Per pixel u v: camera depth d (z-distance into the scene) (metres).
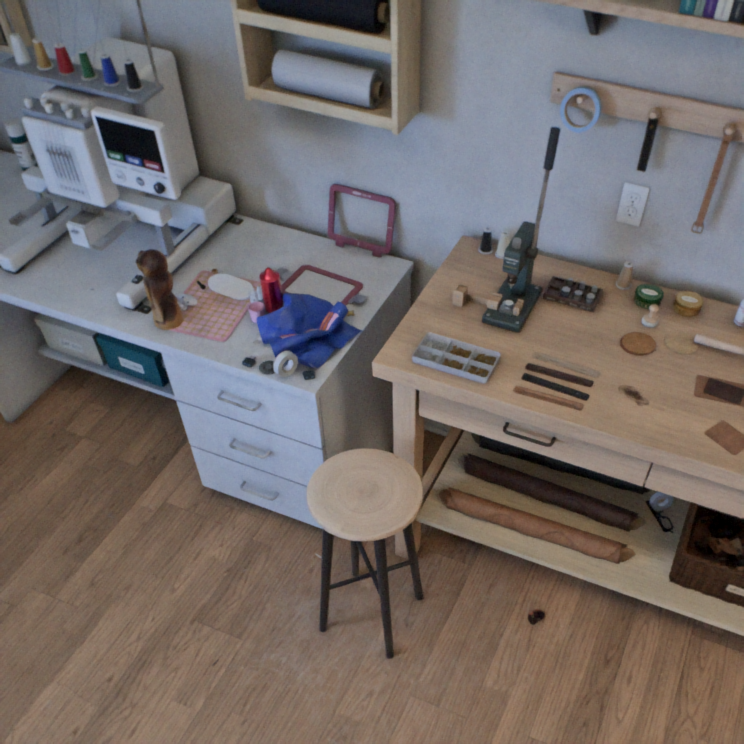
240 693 2.467
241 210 2.744
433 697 2.470
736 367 2.074
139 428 3.147
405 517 2.085
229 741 2.372
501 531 2.578
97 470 3.010
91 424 3.156
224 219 2.650
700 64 1.858
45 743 2.358
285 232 2.657
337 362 2.268
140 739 2.371
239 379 2.309
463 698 2.469
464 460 2.735
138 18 2.356
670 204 2.130
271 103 2.388
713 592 2.417
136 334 2.327
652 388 2.020
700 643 2.602
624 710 2.454
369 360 2.520
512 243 2.007
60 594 2.674
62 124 2.132
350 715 2.429
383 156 2.369
